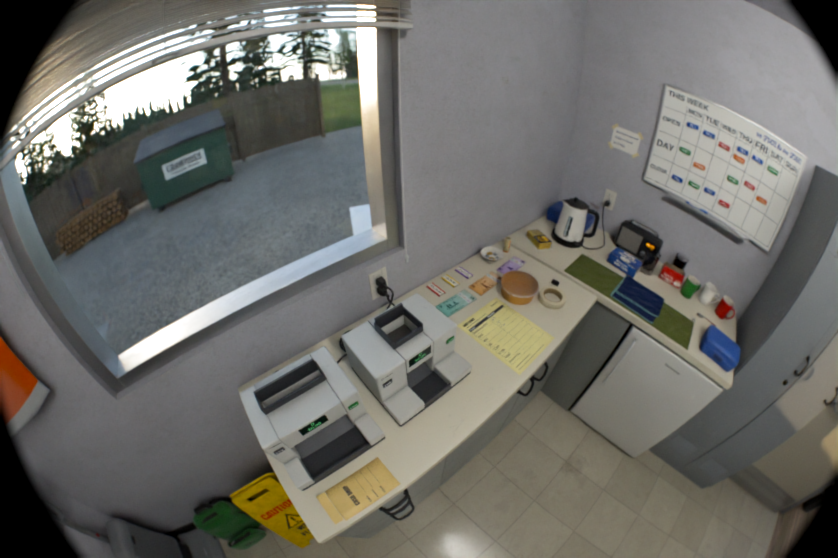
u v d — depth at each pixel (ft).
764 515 1.884
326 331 3.159
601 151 4.502
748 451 2.351
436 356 2.684
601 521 3.445
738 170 2.621
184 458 2.334
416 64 2.219
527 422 5.214
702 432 3.188
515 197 4.475
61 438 0.895
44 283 0.800
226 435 2.723
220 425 2.602
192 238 10.524
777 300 2.116
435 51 2.248
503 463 4.588
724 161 2.769
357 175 15.124
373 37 1.927
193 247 9.947
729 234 3.148
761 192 2.399
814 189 1.416
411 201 3.079
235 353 2.416
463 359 2.808
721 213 3.136
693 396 2.930
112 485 1.471
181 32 0.871
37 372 0.717
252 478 3.418
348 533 2.273
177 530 2.511
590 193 5.067
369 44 2.003
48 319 0.851
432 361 2.702
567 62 3.604
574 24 3.211
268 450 1.701
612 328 3.849
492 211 4.224
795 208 1.934
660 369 3.319
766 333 2.141
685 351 2.898
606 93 3.874
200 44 0.991
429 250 3.695
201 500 2.771
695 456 3.352
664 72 2.895
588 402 4.715
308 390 2.071
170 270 8.733
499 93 3.072
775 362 1.969
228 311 2.314
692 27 2.060
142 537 1.470
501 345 3.135
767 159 2.108
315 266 2.839
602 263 4.339
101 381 1.384
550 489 4.108
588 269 4.203
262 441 1.694
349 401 2.088
